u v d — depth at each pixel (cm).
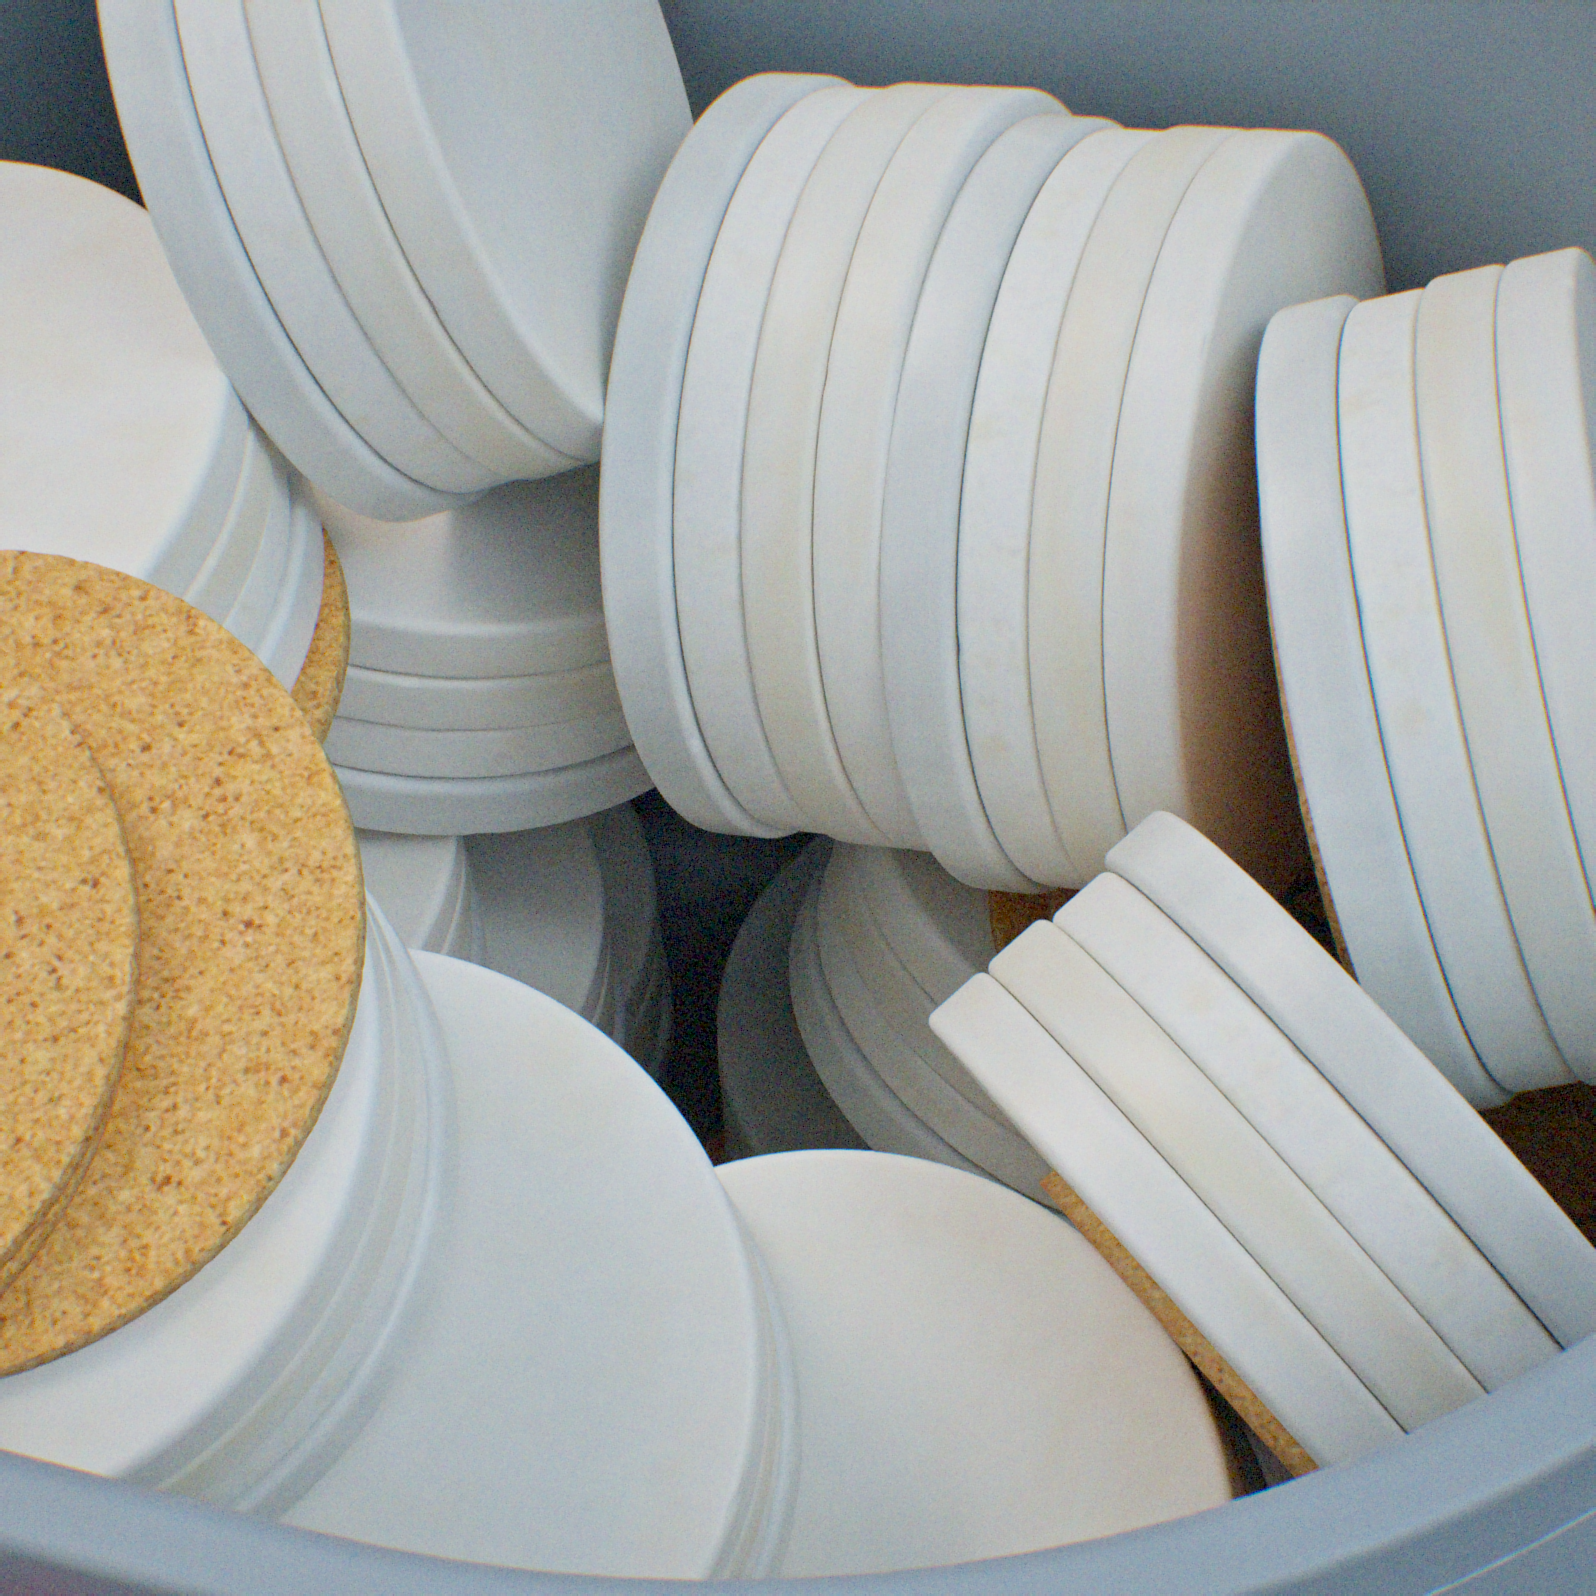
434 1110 51.5
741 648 58.9
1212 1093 51.5
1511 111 60.4
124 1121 48.5
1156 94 63.9
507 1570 42.1
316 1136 48.5
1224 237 57.1
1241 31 62.4
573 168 59.9
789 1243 55.6
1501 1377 51.2
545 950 68.0
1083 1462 53.8
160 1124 48.5
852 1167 55.7
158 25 56.4
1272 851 61.4
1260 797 60.6
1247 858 60.3
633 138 62.3
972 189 58.6
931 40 64.5
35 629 50.9
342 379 57.7
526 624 61.8
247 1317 47.8
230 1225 47.9
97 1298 47.9
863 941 65.0
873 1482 54.3
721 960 78.1
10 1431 47.8
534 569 62.6
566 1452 51.1
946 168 58.6
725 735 59.9
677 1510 50.7
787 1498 53.7
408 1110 50.0
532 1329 51.6
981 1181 55.3
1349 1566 41.8
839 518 57.6
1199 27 62.7
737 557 58.3
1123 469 56.3
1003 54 64.3
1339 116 62.6
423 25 56.2
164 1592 42.1
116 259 59.2
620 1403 51.2
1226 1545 41.9
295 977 48.9
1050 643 56.9
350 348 57.3
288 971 48.9
